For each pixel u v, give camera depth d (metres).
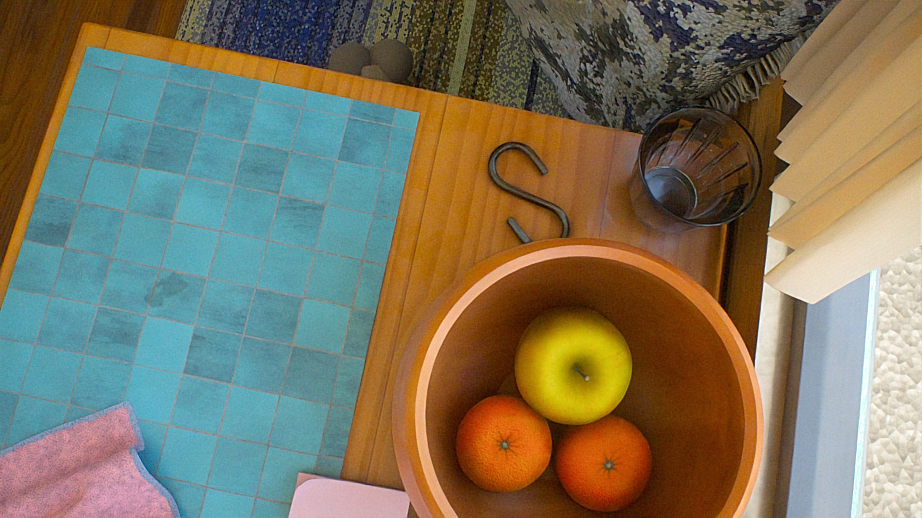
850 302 0.502
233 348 0.548
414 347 0.445
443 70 0.853
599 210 0.589
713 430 0.493
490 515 0.506
